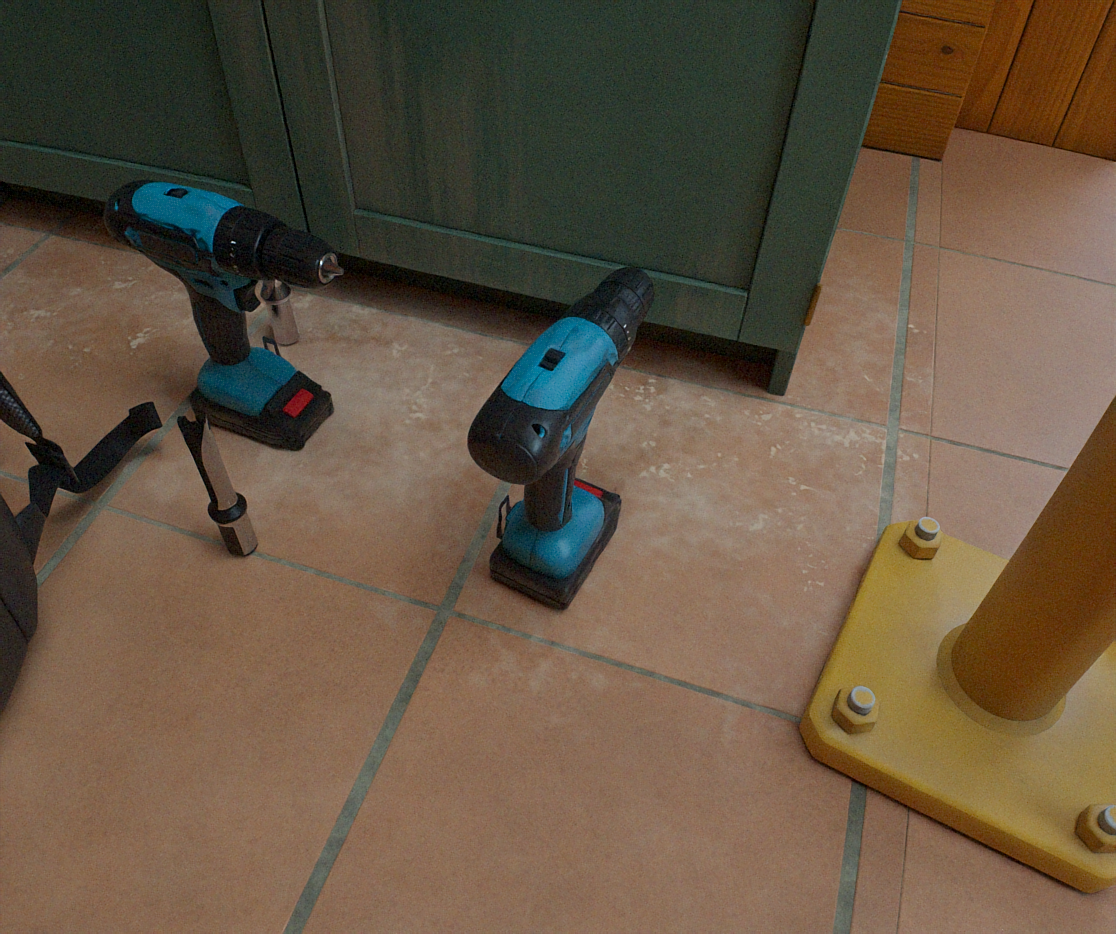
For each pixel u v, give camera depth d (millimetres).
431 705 651
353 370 896
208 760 620
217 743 629
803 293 766
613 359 592
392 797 605
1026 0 1113
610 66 686
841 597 721
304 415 811
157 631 689
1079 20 1107
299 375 823
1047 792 578
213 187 901
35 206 1093
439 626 697
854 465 819
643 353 922
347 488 790
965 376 905
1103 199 1147
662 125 706
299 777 613
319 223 889
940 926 551
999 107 1222
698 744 635
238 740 631
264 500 780
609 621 702
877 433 848
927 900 563
